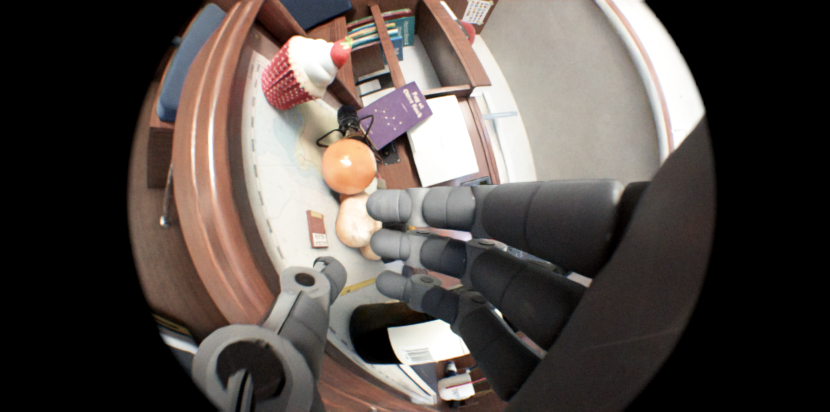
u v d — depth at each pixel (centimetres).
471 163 46.4
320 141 17.4
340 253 16.1
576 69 25.4
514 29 38.0
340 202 20.1
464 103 47.8
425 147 45.0
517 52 47.4
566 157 51.3
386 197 6.8
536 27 27.5
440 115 43.8
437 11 33.1
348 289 13.0
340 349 8.1
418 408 6.9
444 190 6.1
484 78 39.3
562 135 49.2
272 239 7.2
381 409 5.6
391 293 7.0
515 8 27.3
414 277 7.5
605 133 26.5
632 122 14.0
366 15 36.1
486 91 69.2
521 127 74.3
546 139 60.8
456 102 43.4
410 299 6.8
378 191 7.1
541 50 34.3
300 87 7.5
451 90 41.0
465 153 45.9
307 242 11.1
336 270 5.7
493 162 51.0
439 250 6.6
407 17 35.6
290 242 9.0
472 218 5.2
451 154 45.7
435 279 7.7
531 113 63.5
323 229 13.2
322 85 9.4
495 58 65.0
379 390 5.6
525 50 42.1
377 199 6.8
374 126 35.8
